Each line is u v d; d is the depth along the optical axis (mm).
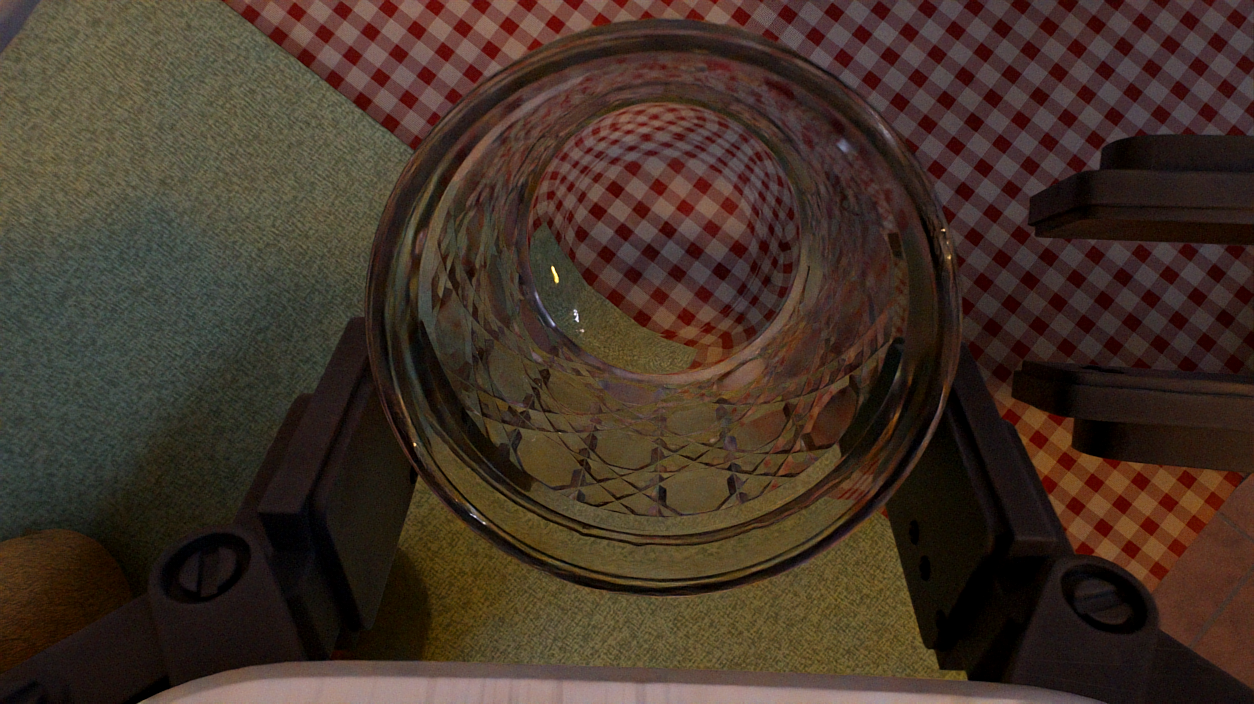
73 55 236
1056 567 94
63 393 238
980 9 233
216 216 236
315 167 236
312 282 237
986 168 234
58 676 84
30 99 236
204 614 85
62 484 239
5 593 197
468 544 238
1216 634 1118
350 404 108
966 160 234
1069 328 235
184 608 85
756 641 238
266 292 237
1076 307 235
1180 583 1117
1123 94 233
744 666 238
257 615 85
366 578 111
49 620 200
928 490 116
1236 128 233
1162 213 114
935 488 114
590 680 66
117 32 236
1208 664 91
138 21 235
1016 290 235
